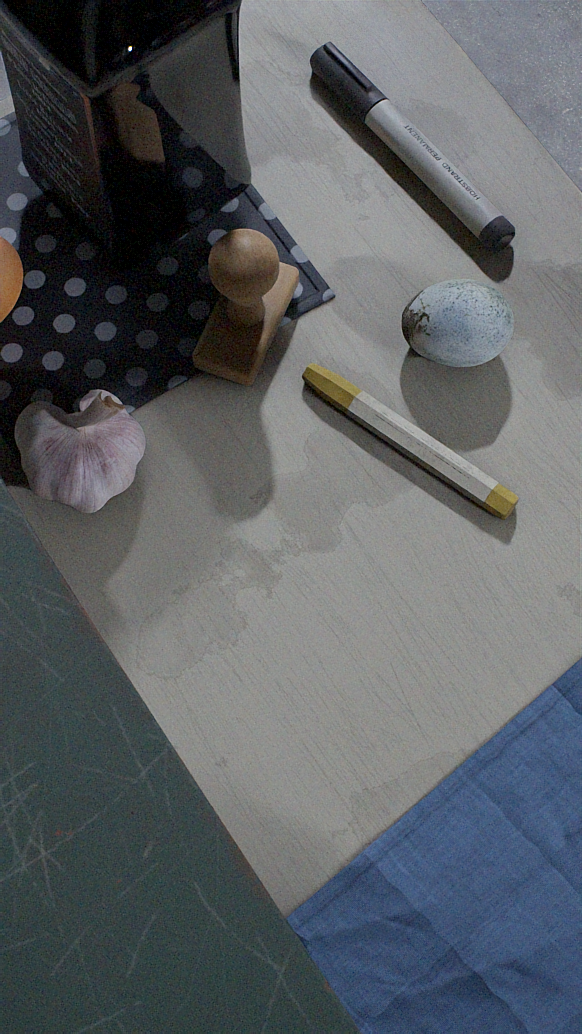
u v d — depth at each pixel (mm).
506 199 911
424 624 831
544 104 2012
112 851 493
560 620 832
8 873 491
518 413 868
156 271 894
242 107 930
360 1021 766
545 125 2002
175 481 856
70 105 773
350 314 887
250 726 814
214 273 817
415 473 857
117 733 505
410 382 874
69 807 497
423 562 842
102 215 849
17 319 885
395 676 822
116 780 500
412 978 773
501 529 847
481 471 848
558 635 829
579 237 903
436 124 926
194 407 869
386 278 894
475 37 2045
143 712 507
